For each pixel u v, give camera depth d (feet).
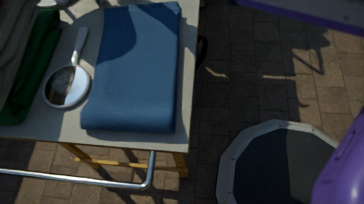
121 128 1.426
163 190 3.720
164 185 3.750
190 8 1.917
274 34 4.787
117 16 1.870
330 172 0.825
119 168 3.954
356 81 4.134
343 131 3.785
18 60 1.562
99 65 1.697
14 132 1.603
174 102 1.500
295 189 2.773
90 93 1.607
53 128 1.581
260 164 2.946
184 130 1.468
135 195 3.734
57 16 1.955
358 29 0.742
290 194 2.756
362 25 0.720
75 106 1.637
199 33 5.021
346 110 3.929
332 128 3.827
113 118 1.409
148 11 1.856
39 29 1.747
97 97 1.551
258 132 3.141
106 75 1.635
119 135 1.504
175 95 1.522
